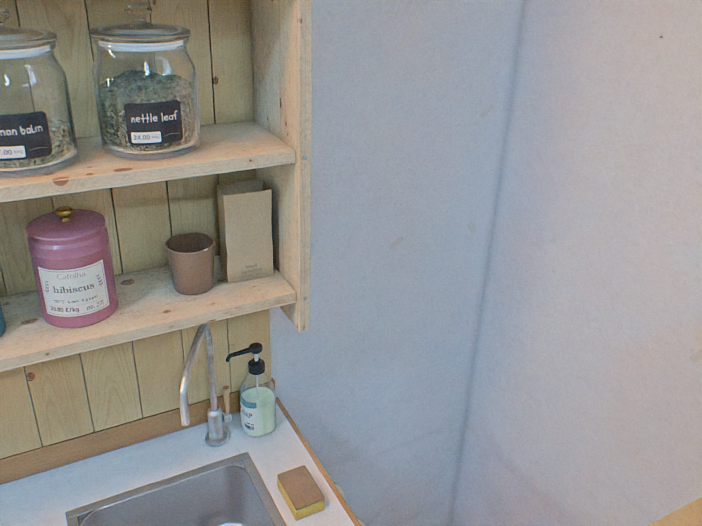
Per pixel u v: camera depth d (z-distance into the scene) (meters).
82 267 0.992
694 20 1.066
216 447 1.362
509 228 1.570
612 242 1.299
